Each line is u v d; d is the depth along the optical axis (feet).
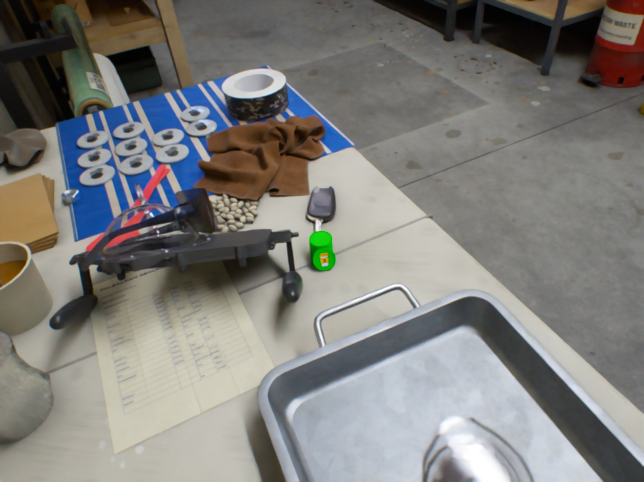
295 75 9.105
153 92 9.049
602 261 5.095
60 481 1.441
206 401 1.591
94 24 7.915
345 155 2.604
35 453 1.511
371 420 1.490
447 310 1.657
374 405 1.525
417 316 1.613
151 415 1.570
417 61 9.124
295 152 2.603
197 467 1.437
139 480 1.424
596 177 6.135
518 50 9.114
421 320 1.630
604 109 7.318
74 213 2.410
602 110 7.301
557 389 1.428
